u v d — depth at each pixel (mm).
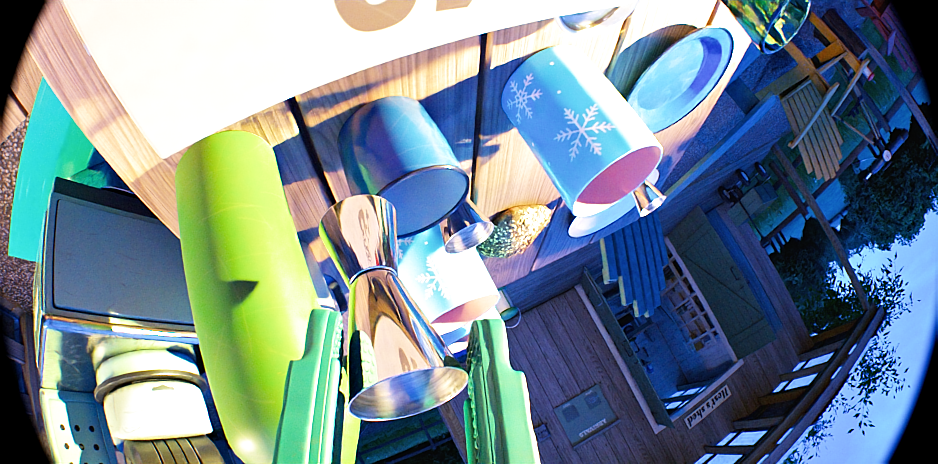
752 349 4614
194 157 257
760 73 2582
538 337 5041
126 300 341
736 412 4569
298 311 231
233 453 4605
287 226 269
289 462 104
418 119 320
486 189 534
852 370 3268
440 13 166
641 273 1499
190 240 235
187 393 380
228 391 195
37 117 280
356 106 324
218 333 207
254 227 243
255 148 280
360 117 318
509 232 599
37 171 326
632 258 1459
